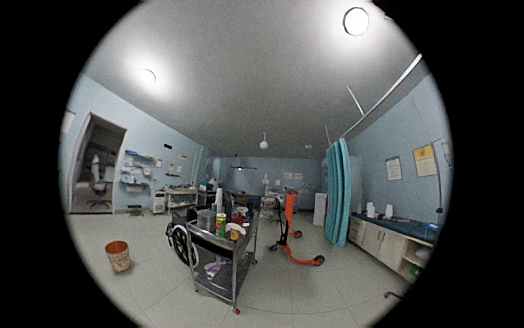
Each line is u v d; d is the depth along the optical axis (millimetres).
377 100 644
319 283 504
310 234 1803
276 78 979
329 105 1202
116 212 692
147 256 477
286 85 1064
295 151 3639
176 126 2202
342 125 1570
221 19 275
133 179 1195
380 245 424
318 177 4060
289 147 3323
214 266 652
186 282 441
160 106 1313
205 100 1405
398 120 490
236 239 541
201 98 1344
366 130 1341
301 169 4353
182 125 2182
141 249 507
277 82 1040
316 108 1363
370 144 1270
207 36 418
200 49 544
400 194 500
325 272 640
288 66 777
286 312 256
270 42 525
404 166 473
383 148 919
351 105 1008
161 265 487
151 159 1649
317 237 1611
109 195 946
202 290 419
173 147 2461
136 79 531
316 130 2024
